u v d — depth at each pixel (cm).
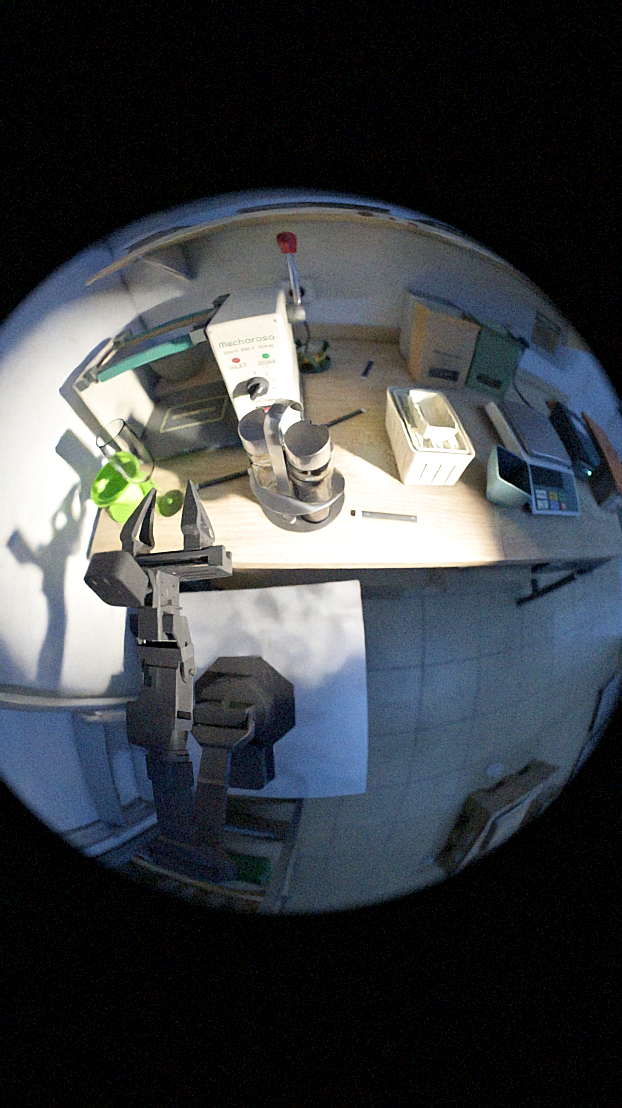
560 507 36.4
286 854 41.0
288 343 34.5
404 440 39.5
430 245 21.1
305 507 39.4
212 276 42.5
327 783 42.8
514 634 109.1
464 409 51.6
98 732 37.9
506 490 36.3
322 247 32.8
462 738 95.6
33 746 21.5
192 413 55.9
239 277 44.2
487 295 30.2
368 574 110.8
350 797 93.8
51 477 39.2
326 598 56.9
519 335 36.4
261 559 45.1
